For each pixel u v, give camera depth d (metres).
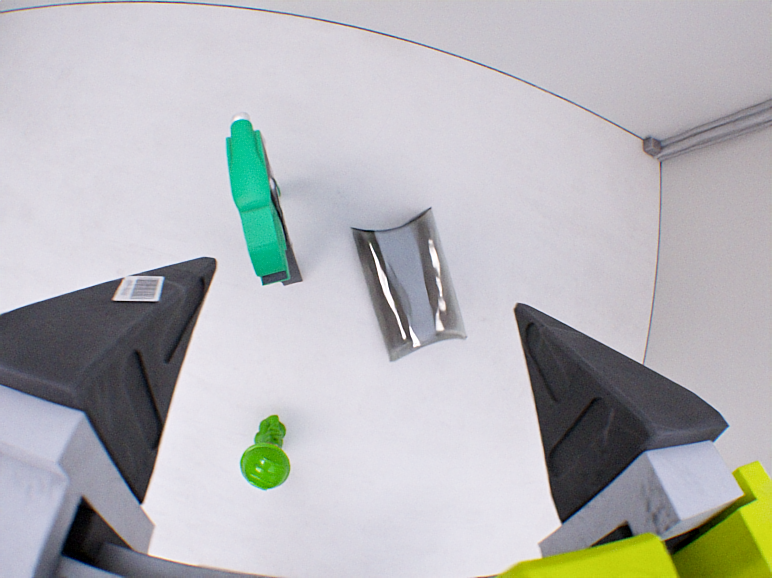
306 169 0.324
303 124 0.323
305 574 0.321
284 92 0.318
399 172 0.343
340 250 0.331
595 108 0.385
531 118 0.375
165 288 0.066
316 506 0.325
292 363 0.322
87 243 0.277
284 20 0.316
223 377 0.308
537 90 0.378
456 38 0.327
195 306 0.080
